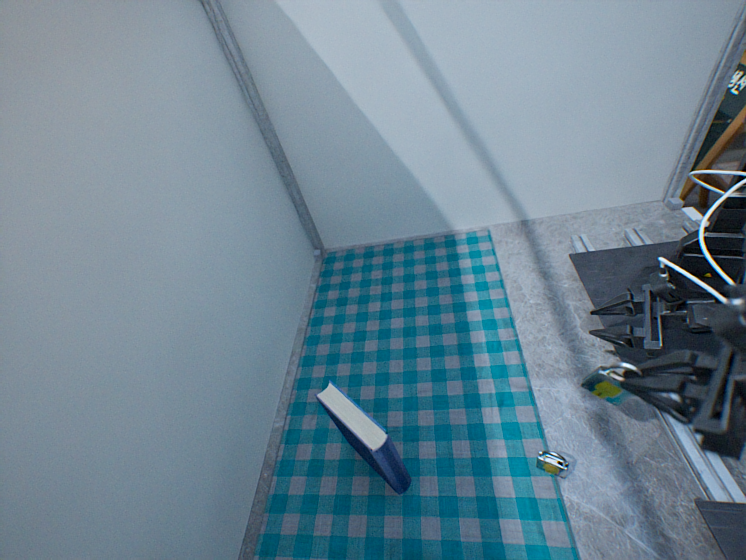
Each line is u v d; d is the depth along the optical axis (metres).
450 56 0.912
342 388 0.947
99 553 0.476
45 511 0.424
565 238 1.134
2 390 0.397
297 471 0.823
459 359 0.925
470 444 0.776
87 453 0.472
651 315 0.688
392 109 1.013
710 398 0.392
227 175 0.859
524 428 0.772
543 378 0.839
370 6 0.852
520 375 0.856
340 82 0.973
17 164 0.436
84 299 0.490
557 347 0.885
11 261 0.418
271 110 1.038
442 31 0.877
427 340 0.989
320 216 1.289
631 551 0.608
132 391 0.543
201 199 0.755
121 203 0.564
